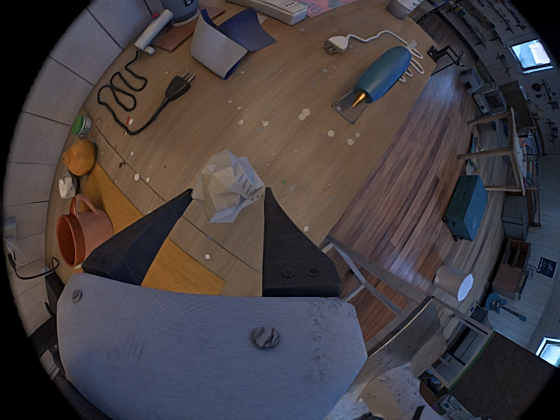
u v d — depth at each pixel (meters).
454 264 1.473
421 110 1.198
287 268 0.061
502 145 1.620
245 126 0.245
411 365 0.335
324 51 0.251
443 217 1.323
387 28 0.266
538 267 1.029
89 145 0.155
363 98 0.200
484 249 1.636
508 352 0.399
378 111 0.282
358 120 0.277
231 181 0.115
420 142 1.219
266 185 0.262
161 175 0.227
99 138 0.183
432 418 0.139
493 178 1.562
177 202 0.111
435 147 1.258
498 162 1.593
